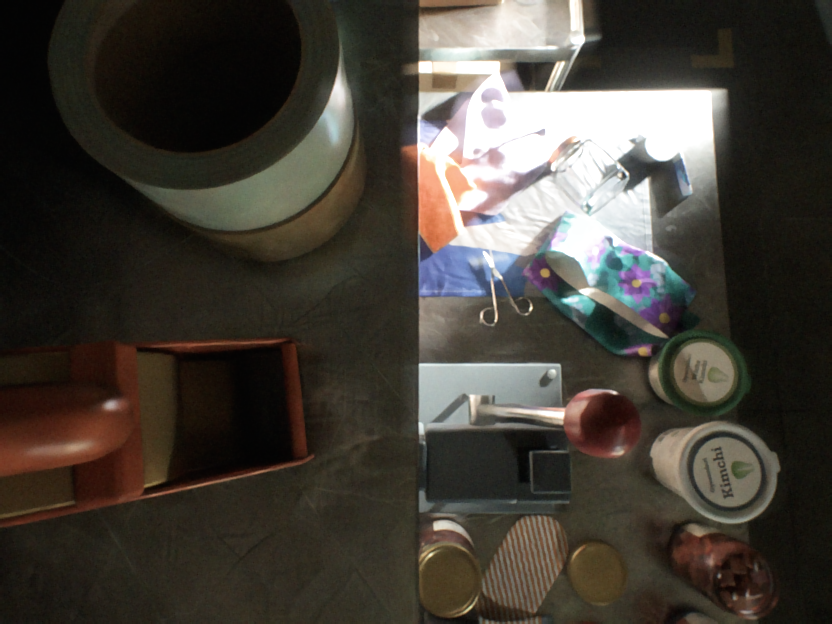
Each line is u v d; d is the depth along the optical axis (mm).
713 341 755
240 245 256
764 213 1771
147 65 236
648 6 1886
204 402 250
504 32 946
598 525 790
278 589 261
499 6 953
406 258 287
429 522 790
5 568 263
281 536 265
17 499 166
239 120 299
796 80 1844
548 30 946
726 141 1809
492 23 948
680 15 1881
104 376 178
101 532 265
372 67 304
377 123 299
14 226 289
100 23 204
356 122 247
